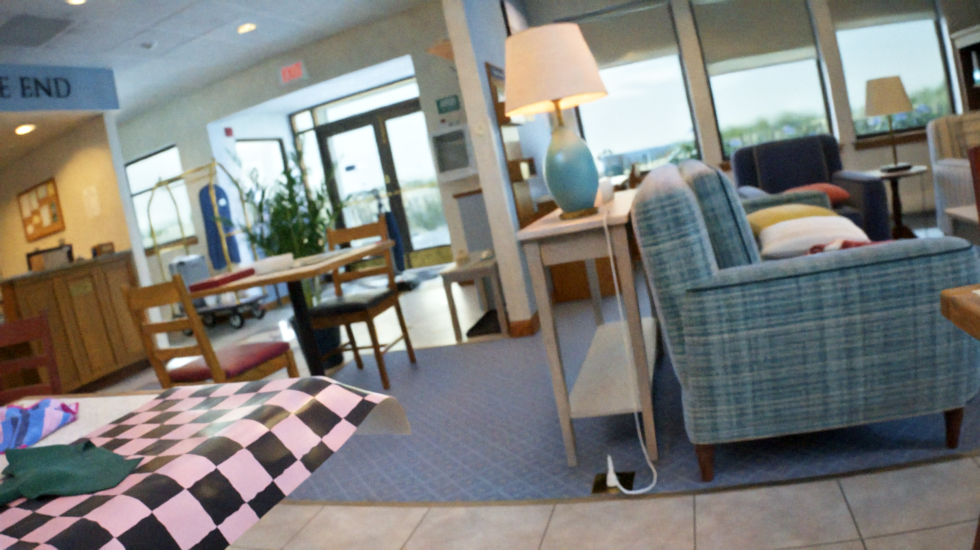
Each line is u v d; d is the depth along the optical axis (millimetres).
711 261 1522
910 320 1321
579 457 1996
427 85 5697
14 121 4184
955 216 2246
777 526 1348
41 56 4008
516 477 1956
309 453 645
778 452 1687
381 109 7700
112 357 4798
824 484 1454
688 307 1521
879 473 1413
